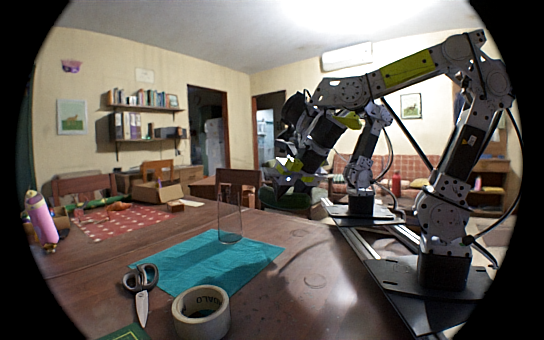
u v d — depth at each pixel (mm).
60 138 2295
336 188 3200
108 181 1392
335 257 577
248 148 4991
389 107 428
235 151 4661
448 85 2829
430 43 2895
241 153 4810
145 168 2478
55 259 539
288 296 433
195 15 2460
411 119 3174
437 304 318
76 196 2254
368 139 754
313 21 2722
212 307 394
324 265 541
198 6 2283
